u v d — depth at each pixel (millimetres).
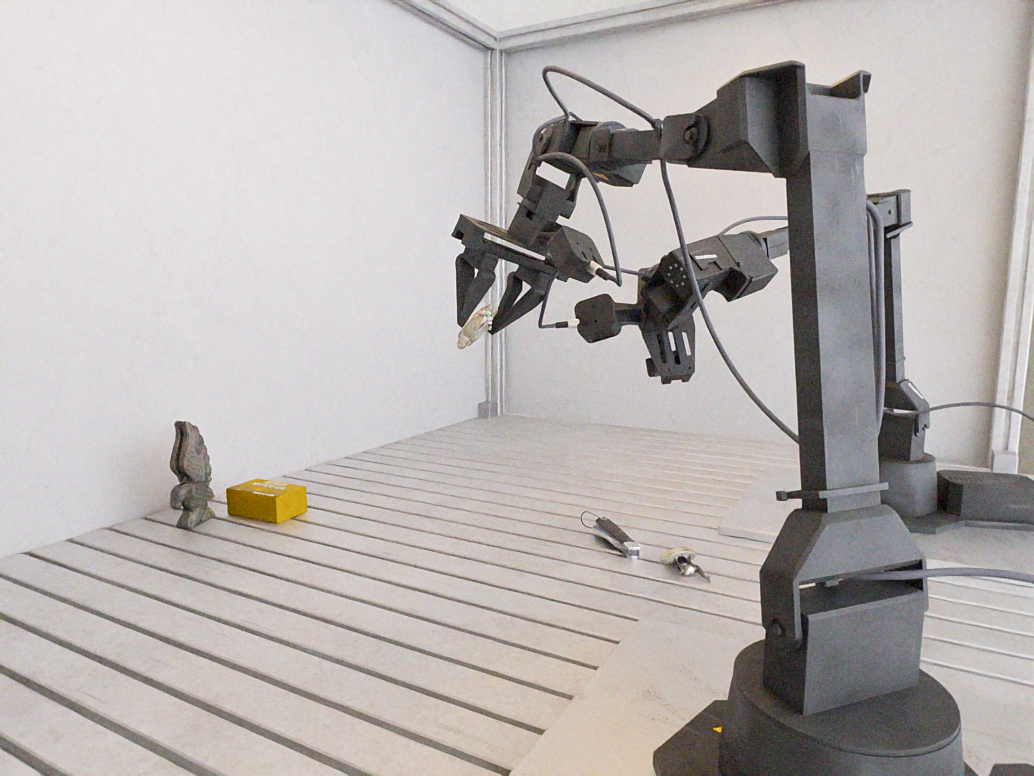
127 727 542
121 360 987
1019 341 1266
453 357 1700
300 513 1040
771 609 405
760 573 412
